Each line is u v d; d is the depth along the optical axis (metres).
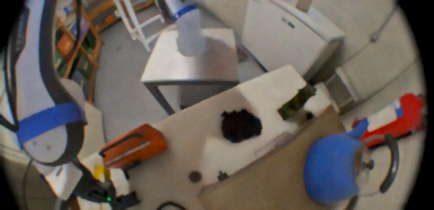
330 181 0.161
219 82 0.564
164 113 1.228
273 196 0.230
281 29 0.884
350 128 0.630
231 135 0.392
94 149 0.847
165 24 1.931
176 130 0.403
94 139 0.903
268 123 0.407
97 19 1.945
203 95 1.012
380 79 0.438
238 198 0.234
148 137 0.280
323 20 0.626
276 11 0.807
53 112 0.055
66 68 0.806
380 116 0.202
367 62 0.534
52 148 0.052
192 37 0.502
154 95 0.678
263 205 0.223
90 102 1.181
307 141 0.277
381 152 0.185
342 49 0.767
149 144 0.274
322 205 0.198
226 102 0.440
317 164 0.206
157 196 0.317
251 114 0.406
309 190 0.210
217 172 0.350
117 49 1.734
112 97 1.326
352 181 0.120
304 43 0.749
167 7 2.319
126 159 0.266
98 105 1.288
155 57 0.607
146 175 0.343
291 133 0.390
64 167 0.096
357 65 0.666
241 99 0.444
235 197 0.235
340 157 0.162
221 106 0.434
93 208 0.265
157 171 0.350
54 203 0.347
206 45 0.619
